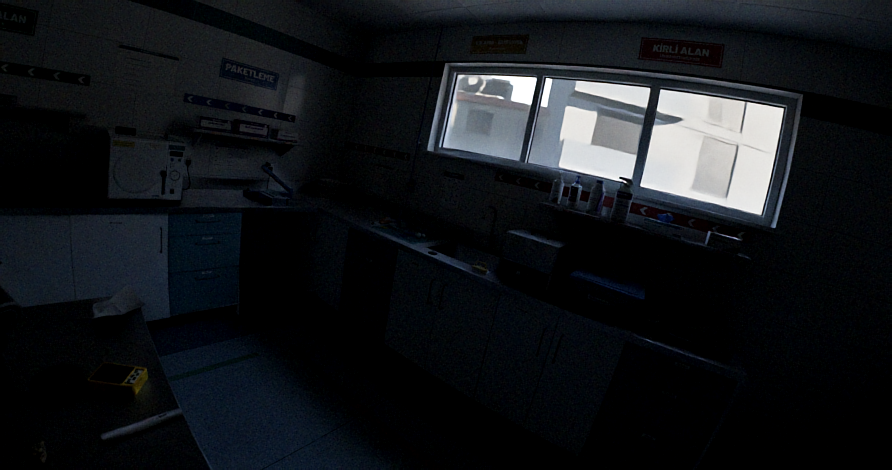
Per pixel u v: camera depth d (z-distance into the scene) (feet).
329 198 10.336
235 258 7.119
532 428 5.509
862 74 4.059
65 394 1.347
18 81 3.851
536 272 5.828
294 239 9.756
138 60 5.684
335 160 11.262
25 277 3.597
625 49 6.461
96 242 4.573
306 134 10.044
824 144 4.531
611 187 7.015
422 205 9.511
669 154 6.448
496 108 8.664
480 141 8.944
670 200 6.352
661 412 4.354
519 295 5.579
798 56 4.669
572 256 7.216
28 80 4.000
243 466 3.785
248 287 9.005
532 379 5.521
